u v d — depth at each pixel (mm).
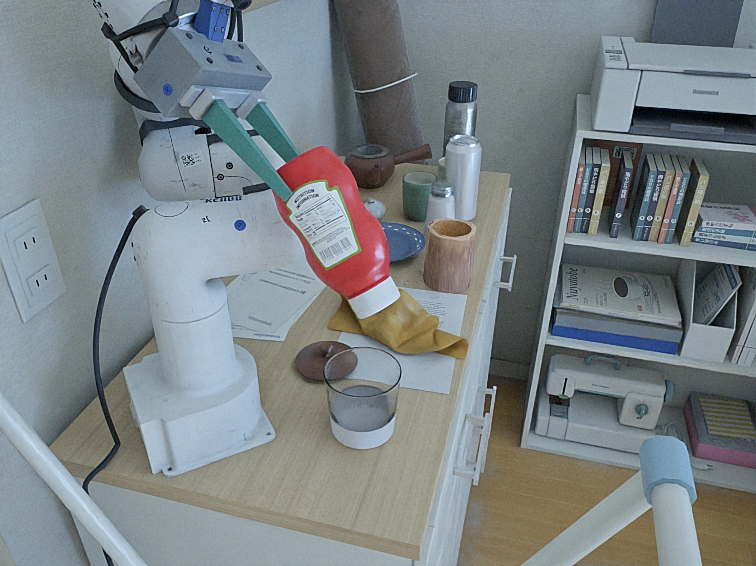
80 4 709
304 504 660
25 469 730
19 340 693
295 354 873
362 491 675
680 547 300
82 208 760
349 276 560
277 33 1217
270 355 871
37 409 735
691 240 1480
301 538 681
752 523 1647
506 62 1633
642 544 1592
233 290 1009
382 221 1226
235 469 699
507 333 2057
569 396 1820
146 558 790
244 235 610
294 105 1351
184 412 668
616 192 1495
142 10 549
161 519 735
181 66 525
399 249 1117
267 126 606
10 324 677
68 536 824
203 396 686
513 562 1547
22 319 688
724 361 1581
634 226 1492
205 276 624
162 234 595
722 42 1439
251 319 939
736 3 1411
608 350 1624
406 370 844
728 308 1581
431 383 822
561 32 1563
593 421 1833
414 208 1200
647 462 348
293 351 879
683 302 1636
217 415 682
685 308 1608
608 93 1299
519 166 1763
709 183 1619
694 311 1652
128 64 636
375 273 559
